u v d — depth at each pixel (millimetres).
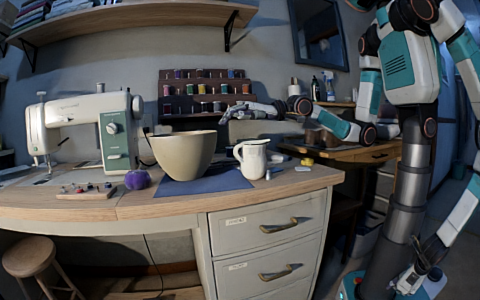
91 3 550
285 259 486
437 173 1427
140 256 943
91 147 815
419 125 361
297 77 1095
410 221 376
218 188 420
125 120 524
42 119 440
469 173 1558
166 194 391
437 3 147
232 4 718
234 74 969
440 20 170
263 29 998
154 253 966
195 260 1034
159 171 593
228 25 907
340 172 473
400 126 456
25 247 424
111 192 378
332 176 461
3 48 509
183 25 872
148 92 871
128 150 537
